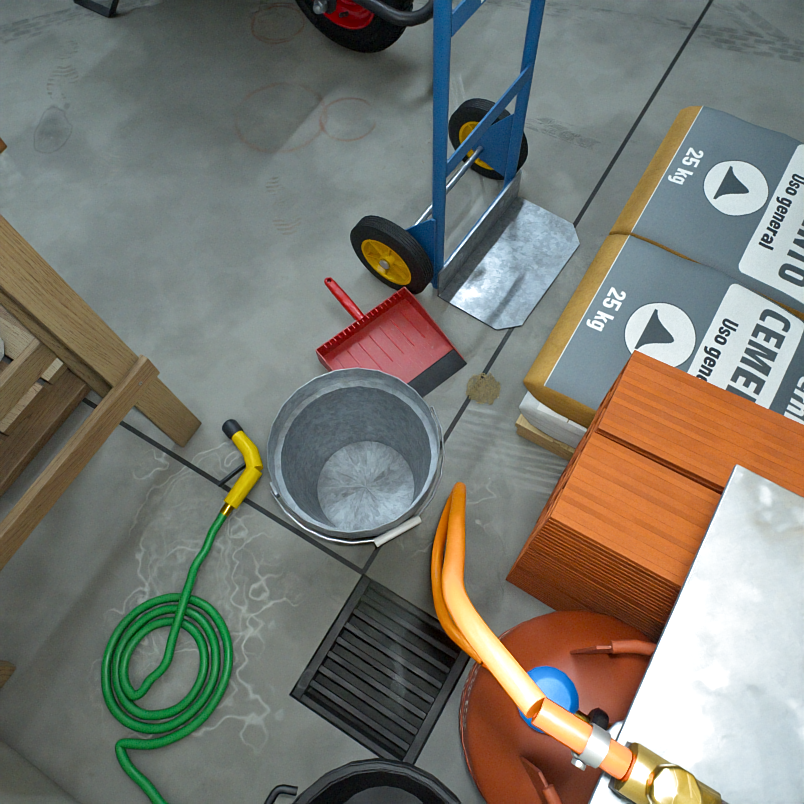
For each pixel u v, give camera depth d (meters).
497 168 1.565
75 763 1.165
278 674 1.211
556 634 0.846
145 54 1.837
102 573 1.291
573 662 0.792
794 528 0.376
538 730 0.705
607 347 1.093
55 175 1.680
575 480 0.780
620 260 1.156
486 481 1.338
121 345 1.104
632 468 0.784
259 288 1.531
